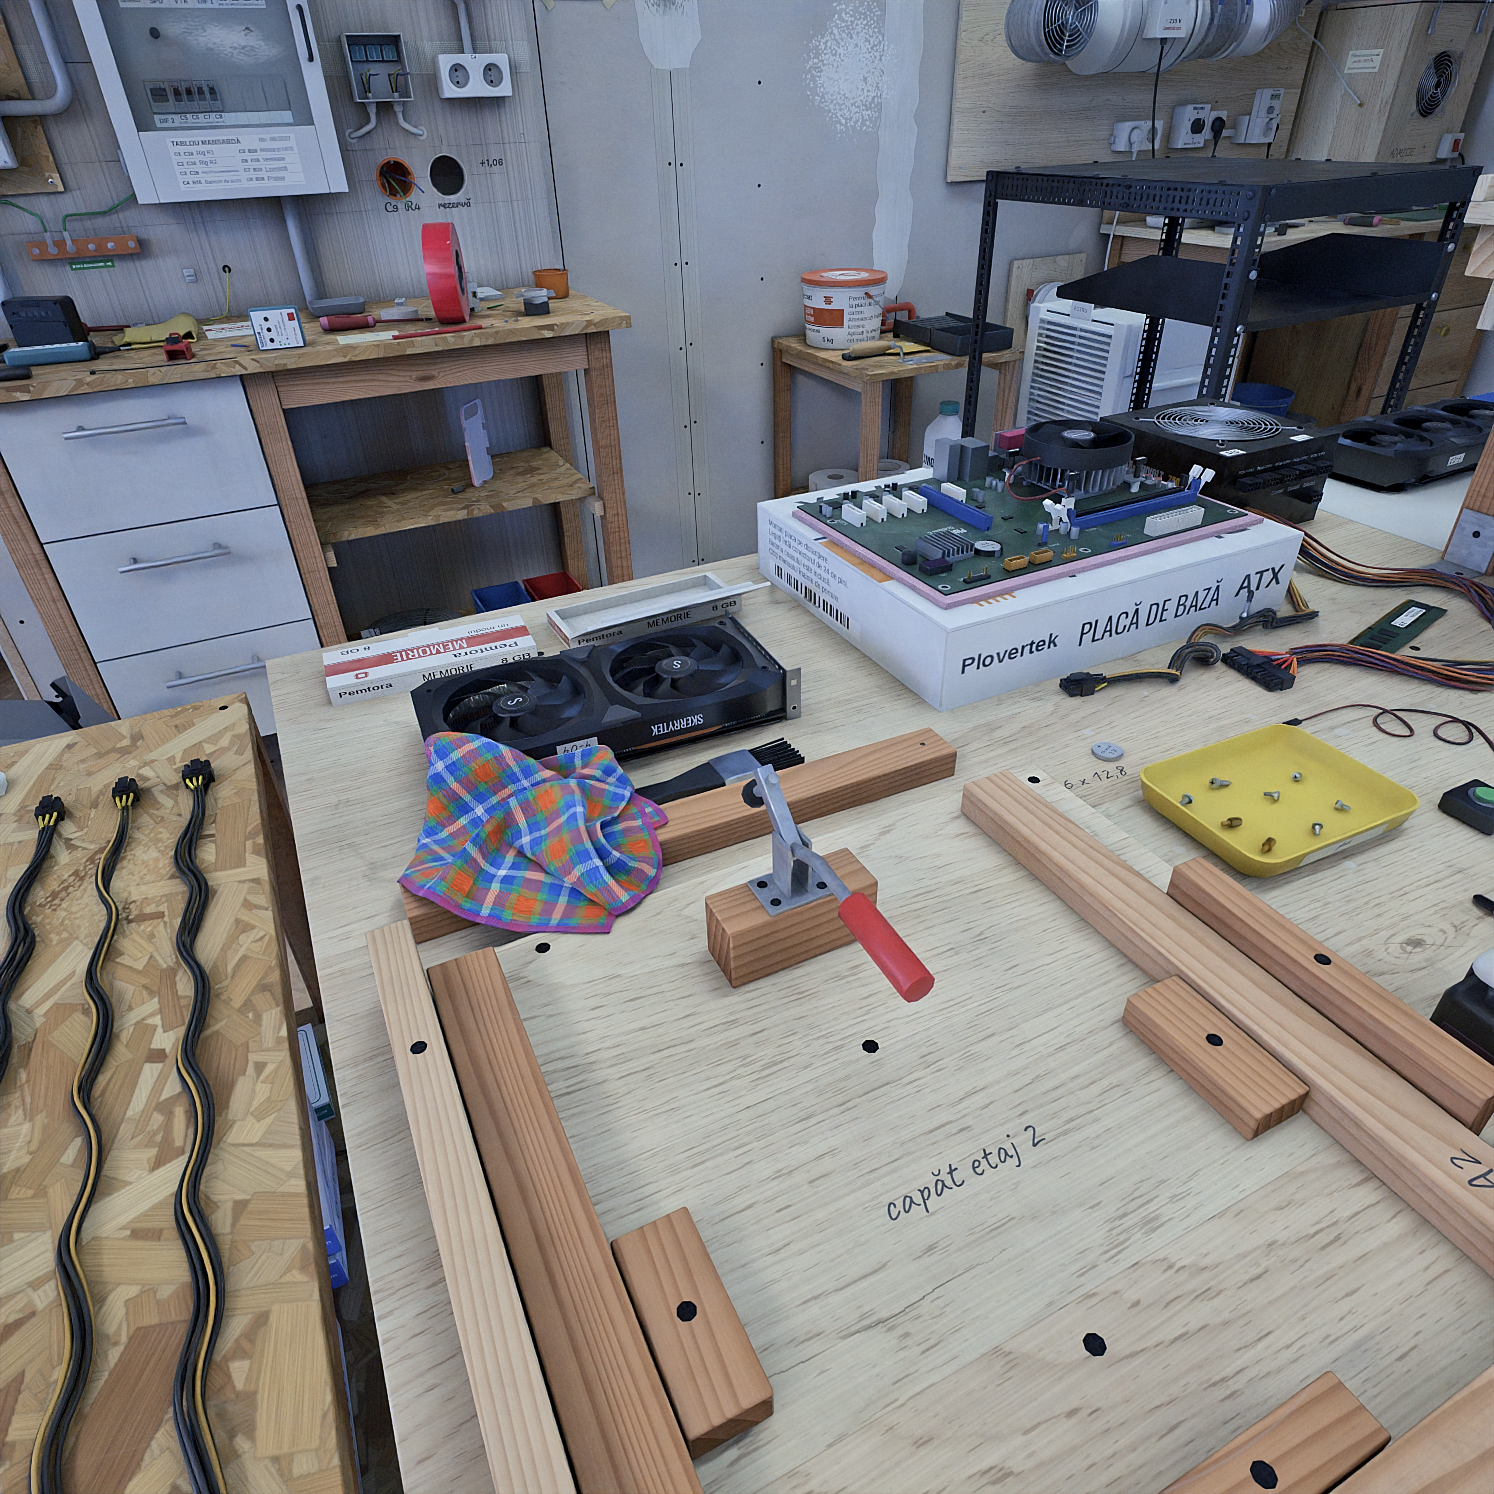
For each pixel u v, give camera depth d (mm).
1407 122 2694
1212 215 1406
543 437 2246
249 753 706
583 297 1930
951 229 2554
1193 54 2413
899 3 2221
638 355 2351
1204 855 552
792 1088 416
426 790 627
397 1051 393
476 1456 316
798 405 2607
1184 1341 327
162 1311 376
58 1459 332
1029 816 535
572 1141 397
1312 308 1587
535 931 499
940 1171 381
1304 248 1762
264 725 1864
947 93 2372
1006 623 673
